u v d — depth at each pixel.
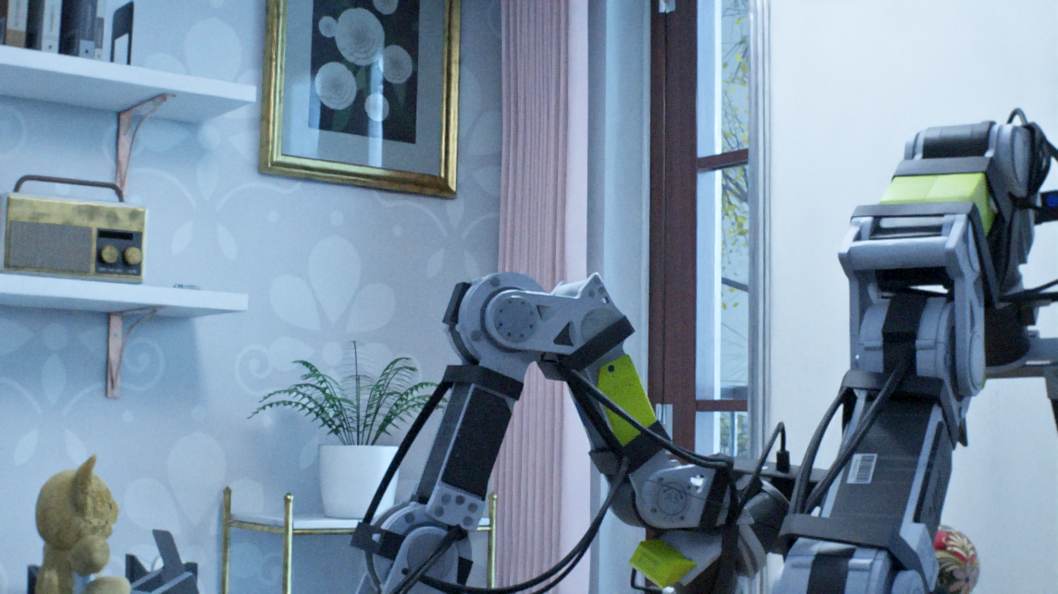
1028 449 1.589
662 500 1.223
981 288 0.961
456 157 2.910
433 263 2.894
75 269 2.294
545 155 2.736
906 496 0.867
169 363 2.553
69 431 2.437
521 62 2.812
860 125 1.815
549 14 2.754
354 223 2.794
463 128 2.957
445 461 1.179
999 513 1.610
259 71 2.694
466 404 1.187
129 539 2.487
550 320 1.205
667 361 2.749
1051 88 1.593
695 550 1.246
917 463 0.883
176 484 2.545
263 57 2.700
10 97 2.411
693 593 1.253
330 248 2.759
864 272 0.970
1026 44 1.624
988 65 1.665
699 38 2.750
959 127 1.073
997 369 1.123
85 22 2.285
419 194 2.885
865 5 1.820
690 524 1.231
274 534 2.651
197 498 2.567
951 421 0.923
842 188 1.830
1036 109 1.608
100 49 2.303
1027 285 1.606
